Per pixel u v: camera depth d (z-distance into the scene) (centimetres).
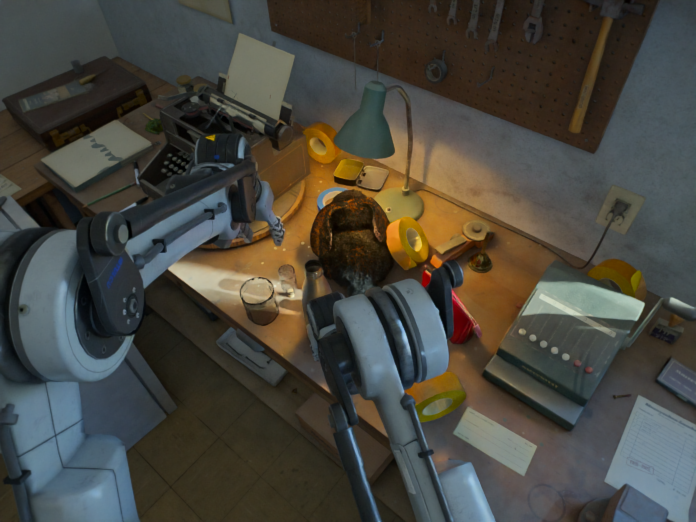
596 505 91.4
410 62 125.0
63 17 206.7
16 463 32.0
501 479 96.2
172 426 194.4
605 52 94.4
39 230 31.8
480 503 41.8
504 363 108.0
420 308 45.0
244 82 136.9
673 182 103.6
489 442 100.8
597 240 124.5
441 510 40.9
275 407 176.9
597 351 99.3
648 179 106.6
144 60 219.7
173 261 47.0
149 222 31.9
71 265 29.3
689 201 103.9
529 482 95.7
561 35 97.7
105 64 206.3
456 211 143.8
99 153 163.4
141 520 173.0
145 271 40.4
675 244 111.8
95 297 29.6
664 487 94.2
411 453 42.8
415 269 130.4
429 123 136.4
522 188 129.6
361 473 39.9
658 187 106.3
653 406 104.5
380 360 43.5
